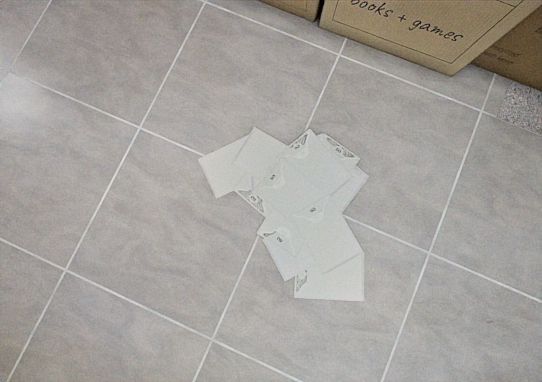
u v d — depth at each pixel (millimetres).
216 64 758
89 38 771
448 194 707
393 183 712
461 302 674
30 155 731
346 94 743
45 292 686
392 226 698
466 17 573
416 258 688
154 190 716
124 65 760
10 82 757
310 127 733
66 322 677
